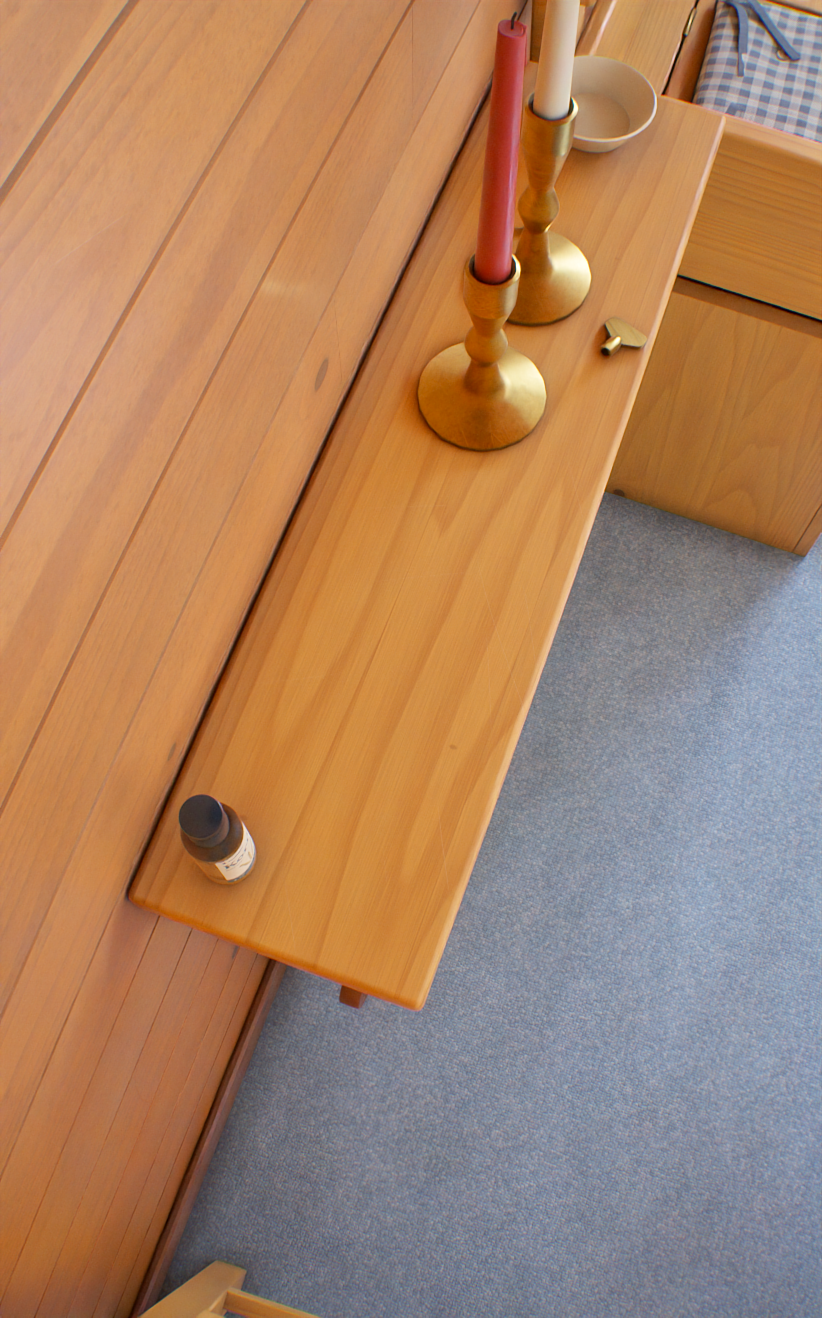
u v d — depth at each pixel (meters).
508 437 0.837
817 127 1.219
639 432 1.468
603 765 1.489
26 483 0.449
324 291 0.730
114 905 0.730
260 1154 1.334
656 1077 1.361
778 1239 1.296
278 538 0.818
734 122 1.013
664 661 1.535
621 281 0.891
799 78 1.244
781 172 1.025
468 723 0.773
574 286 0.879
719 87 1.239
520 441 0.843
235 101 0.508
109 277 0.456
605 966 1.405
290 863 0.742
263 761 0.765
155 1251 1.235
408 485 0.832
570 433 0.845
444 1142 1.338
